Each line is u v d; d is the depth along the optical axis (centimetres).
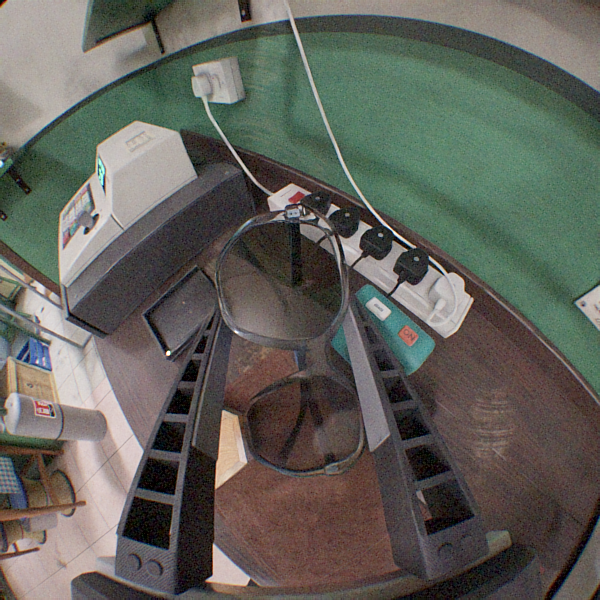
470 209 22.3
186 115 52.3
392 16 11.0
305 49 19.3
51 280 54.8
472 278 27.1
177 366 28.8
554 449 18.6
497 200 18.8
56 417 64.9
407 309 31.0
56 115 28.5
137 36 28.9
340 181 35.2
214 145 51.9
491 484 18.8
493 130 14.1
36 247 44.7
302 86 24.8
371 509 19.5
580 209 11.6
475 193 20.4
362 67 17.8
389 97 19.1
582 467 15.5
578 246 13.6
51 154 34.4
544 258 17.8
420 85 15.7
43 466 62.2
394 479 5.2
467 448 21.7
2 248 33.1
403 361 18.5
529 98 9.4
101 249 26.8
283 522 19.3
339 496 20.6
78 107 32.4
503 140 14.1
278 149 39.4
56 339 125.5
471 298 27.3
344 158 30.9
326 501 20.4
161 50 31.7
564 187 11.9
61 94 25.6
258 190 45.0
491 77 10.5
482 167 17.7
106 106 39.0
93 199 29.2
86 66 25.4
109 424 98.0
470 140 16.7
